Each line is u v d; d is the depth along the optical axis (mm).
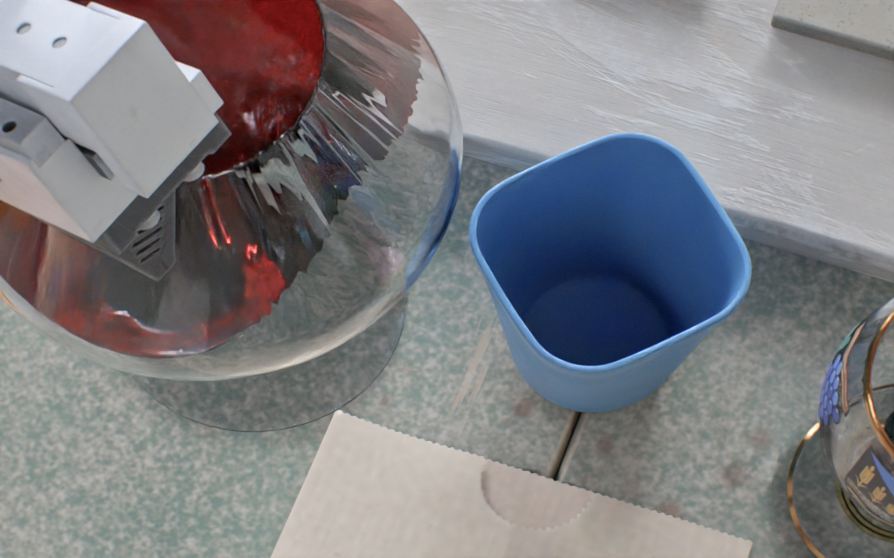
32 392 688
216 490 678
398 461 676
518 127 696
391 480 675
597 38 705
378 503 673
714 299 628
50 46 402
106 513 676
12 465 681
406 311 695
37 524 675
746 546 668
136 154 409
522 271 665
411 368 689
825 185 688
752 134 694
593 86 700
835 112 696
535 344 587
